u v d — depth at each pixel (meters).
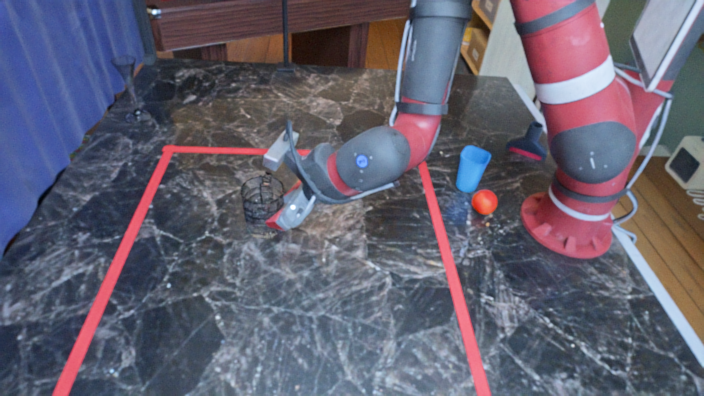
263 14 1.833
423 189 1.046
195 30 1.719
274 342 0.710
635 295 0.851
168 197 0.948
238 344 0.701
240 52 3.205
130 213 0.901
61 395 0.613
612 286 0.864
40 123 0.904
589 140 0.609
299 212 0.750
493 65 2.279
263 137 1.154
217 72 1.414
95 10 1.112
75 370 0.643
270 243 0.873
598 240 0.930
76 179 0.965
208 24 1.732
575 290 0.848
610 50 3.265
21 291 0.736
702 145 2.272
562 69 0.565
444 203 1.014
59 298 0.733
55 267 0.781
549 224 0.944
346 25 2.265
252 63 1.486
